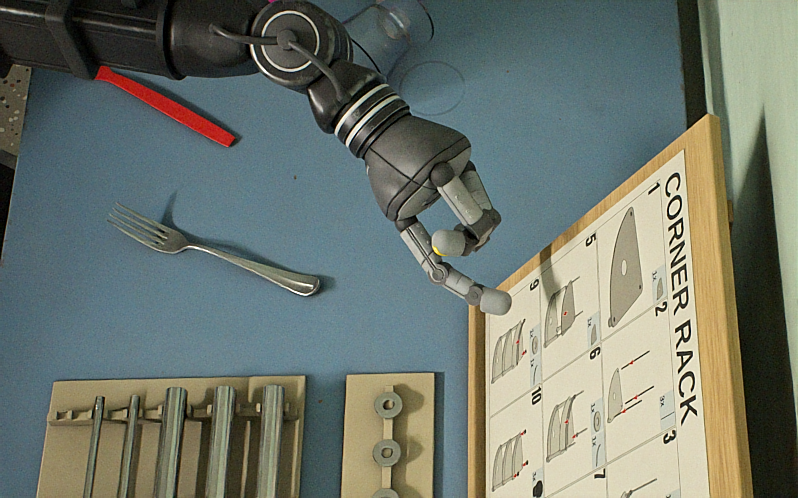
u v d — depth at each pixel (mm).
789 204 939
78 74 1146
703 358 953
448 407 1236
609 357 1057
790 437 953
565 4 1430
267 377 1244
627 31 1415
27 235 1312
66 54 1123
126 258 1301
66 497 1196
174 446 1184
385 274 1294
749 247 1124
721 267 959
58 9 1087
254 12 1095
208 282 1291
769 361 1035
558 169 1344
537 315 1170
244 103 1377
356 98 1094
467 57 1401
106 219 1288
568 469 1074
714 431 925
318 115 1098
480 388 1221
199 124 1360
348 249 1306
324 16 1085
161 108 1366
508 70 1394
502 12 1425
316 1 1431
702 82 1422
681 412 961
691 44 1513
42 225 1317
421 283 1290
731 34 1205
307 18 1083
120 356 1258
